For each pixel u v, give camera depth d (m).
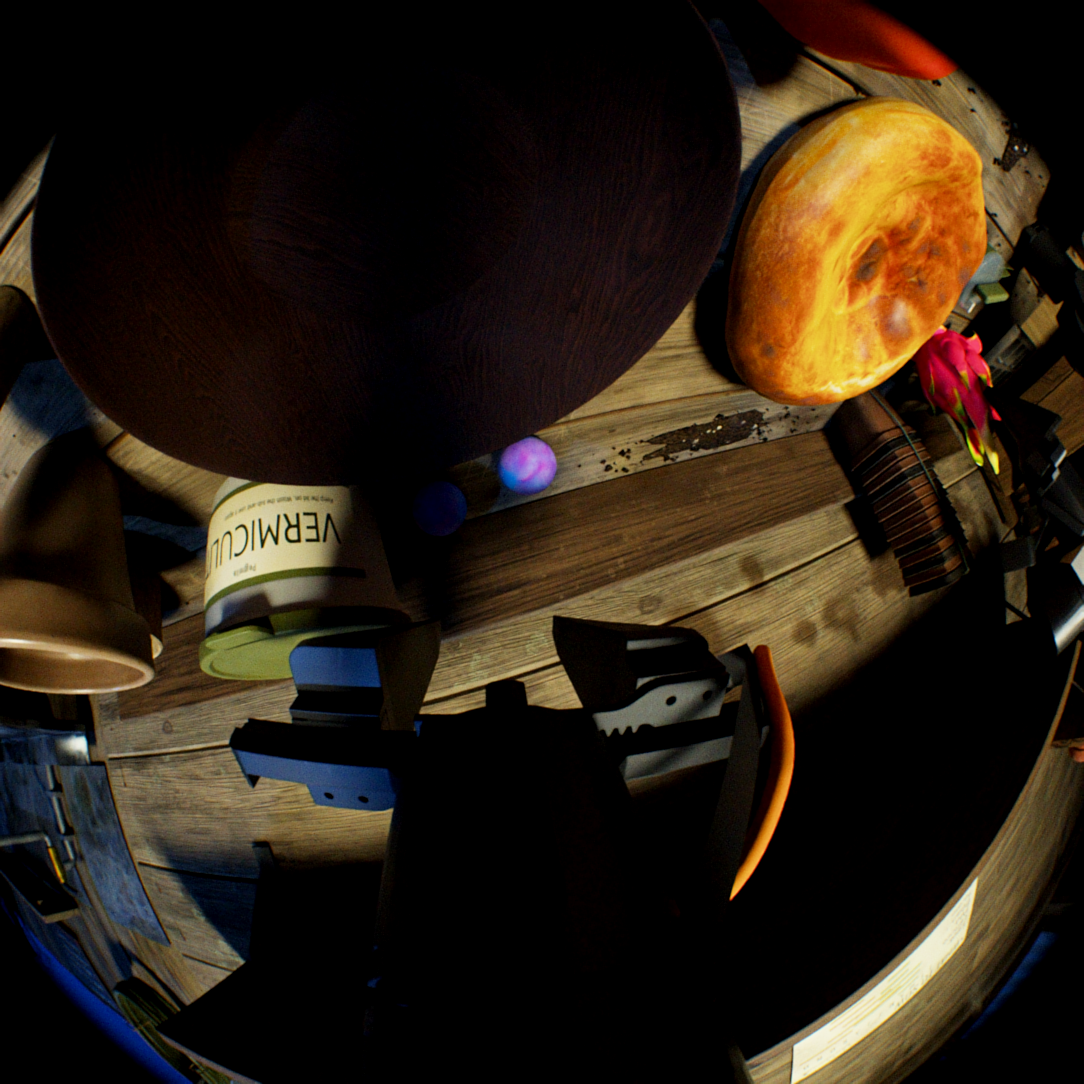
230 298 0.078
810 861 0.217
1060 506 0.097
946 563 0.226
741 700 0.085
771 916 0.177
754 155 0.078
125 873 0.233
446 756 0.069
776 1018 0.078
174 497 0.151
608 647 0.122
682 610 0.327
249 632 0.116
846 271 0.121
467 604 0.293
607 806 0.059
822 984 0.085
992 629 0.315
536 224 0.100
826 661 0.311
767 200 0.081
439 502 0.225
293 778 0.084
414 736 0.101
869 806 0.237
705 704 0.102
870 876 0.152
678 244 0.085
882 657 0.311
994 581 0.340
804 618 0.325
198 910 0.197
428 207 0.085
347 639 0.101
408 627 0.135
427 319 0.127
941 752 0.222
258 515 0.150
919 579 0.260
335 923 0.223
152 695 0.252
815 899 0.168
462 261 0.109
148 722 0.269
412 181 0.075
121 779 0.238
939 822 0.145
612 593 0.331
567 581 0.300
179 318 0.065
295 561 0.148
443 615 0.290
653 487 0.326
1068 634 0.084
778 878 0.220
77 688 0.093
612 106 0.052
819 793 0.269
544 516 0.316
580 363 0.130
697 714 0.102
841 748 0.282
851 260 0.112
